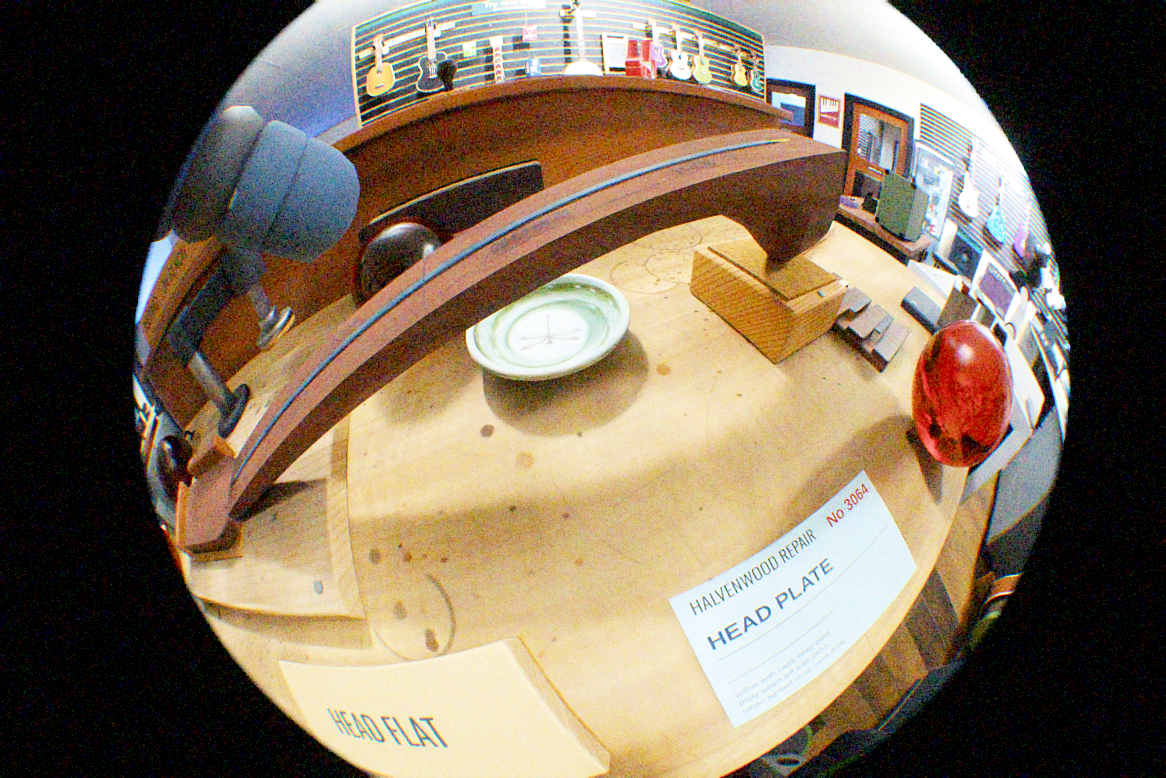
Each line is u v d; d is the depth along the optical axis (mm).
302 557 77
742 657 70
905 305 212
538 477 135
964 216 1238
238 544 60
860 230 935
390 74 827
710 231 317
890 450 121
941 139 928
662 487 129
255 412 142
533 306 208
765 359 177
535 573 105
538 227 90
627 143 338
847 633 62
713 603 90
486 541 114
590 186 106
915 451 115
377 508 120
